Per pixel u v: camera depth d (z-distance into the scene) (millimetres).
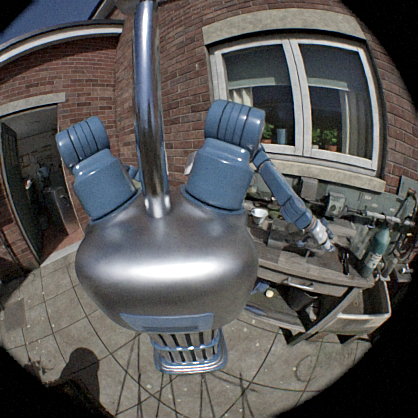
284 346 471
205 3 567
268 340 574
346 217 556
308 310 515
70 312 758
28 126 1889
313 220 344
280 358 388
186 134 1208
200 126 1098
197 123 1106
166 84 1162
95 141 258
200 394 256
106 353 500
